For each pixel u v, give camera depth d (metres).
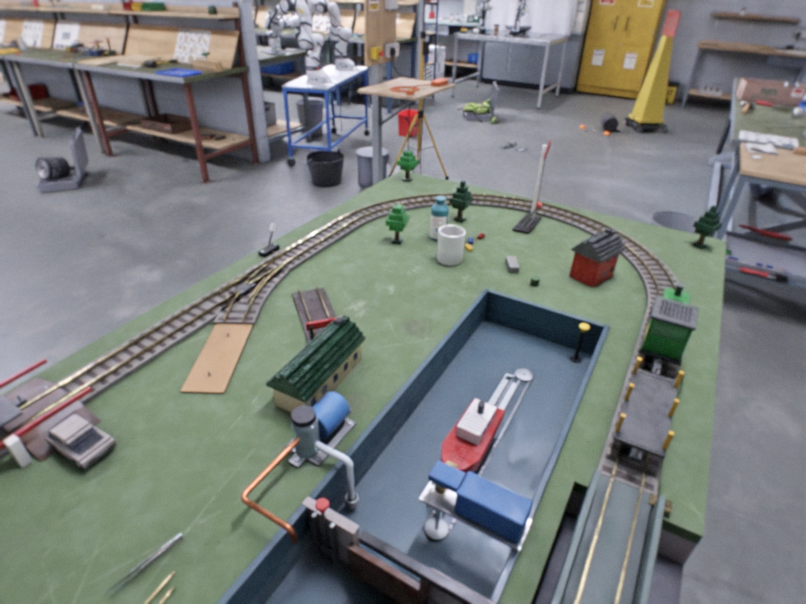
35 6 5.172
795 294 2.913
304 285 1.401
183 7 4.290
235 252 3.240
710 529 1.649
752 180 2.339
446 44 9.072
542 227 1.745
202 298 1.316
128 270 3.030
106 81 5.389
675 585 0.805
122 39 4.764
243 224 3.598
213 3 4.148
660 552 0.847
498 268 1.497
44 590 0.697
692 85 7.451
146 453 0.906
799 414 2.096
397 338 1.205
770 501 1.739
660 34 7.352
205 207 3.849
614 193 4.229
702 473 0.885
